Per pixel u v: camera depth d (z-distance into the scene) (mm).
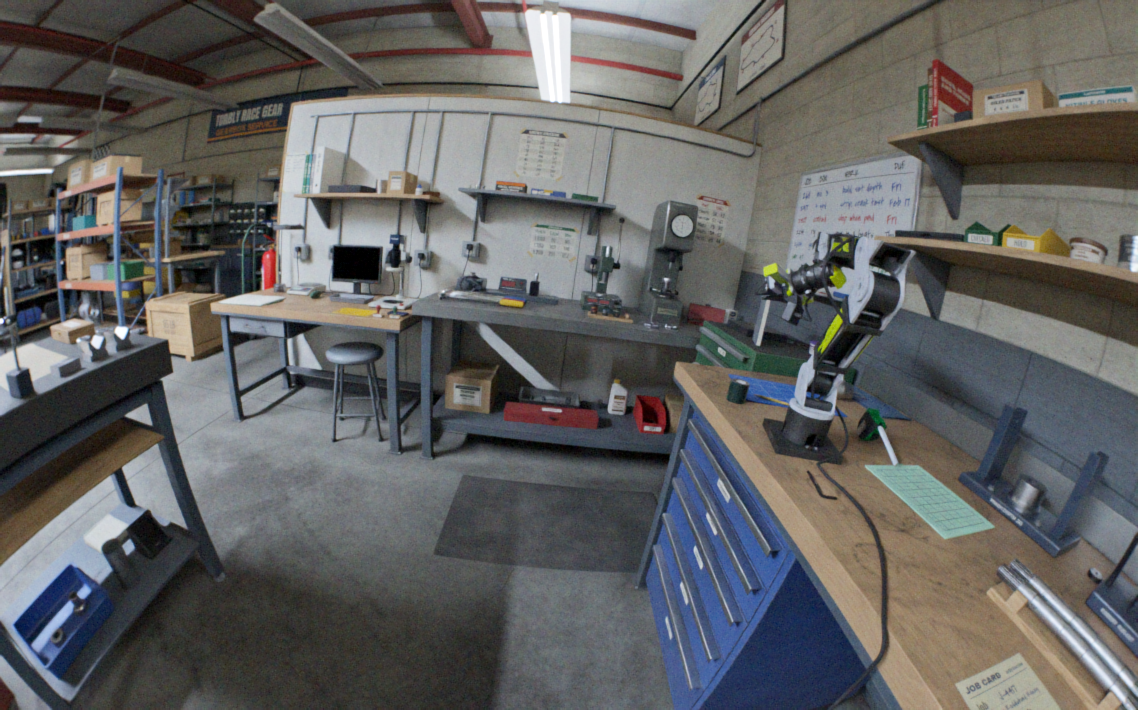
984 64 616
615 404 2445
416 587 1231
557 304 2201
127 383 582
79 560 501
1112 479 353
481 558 1439
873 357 1264
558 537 1632
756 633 629
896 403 1092
